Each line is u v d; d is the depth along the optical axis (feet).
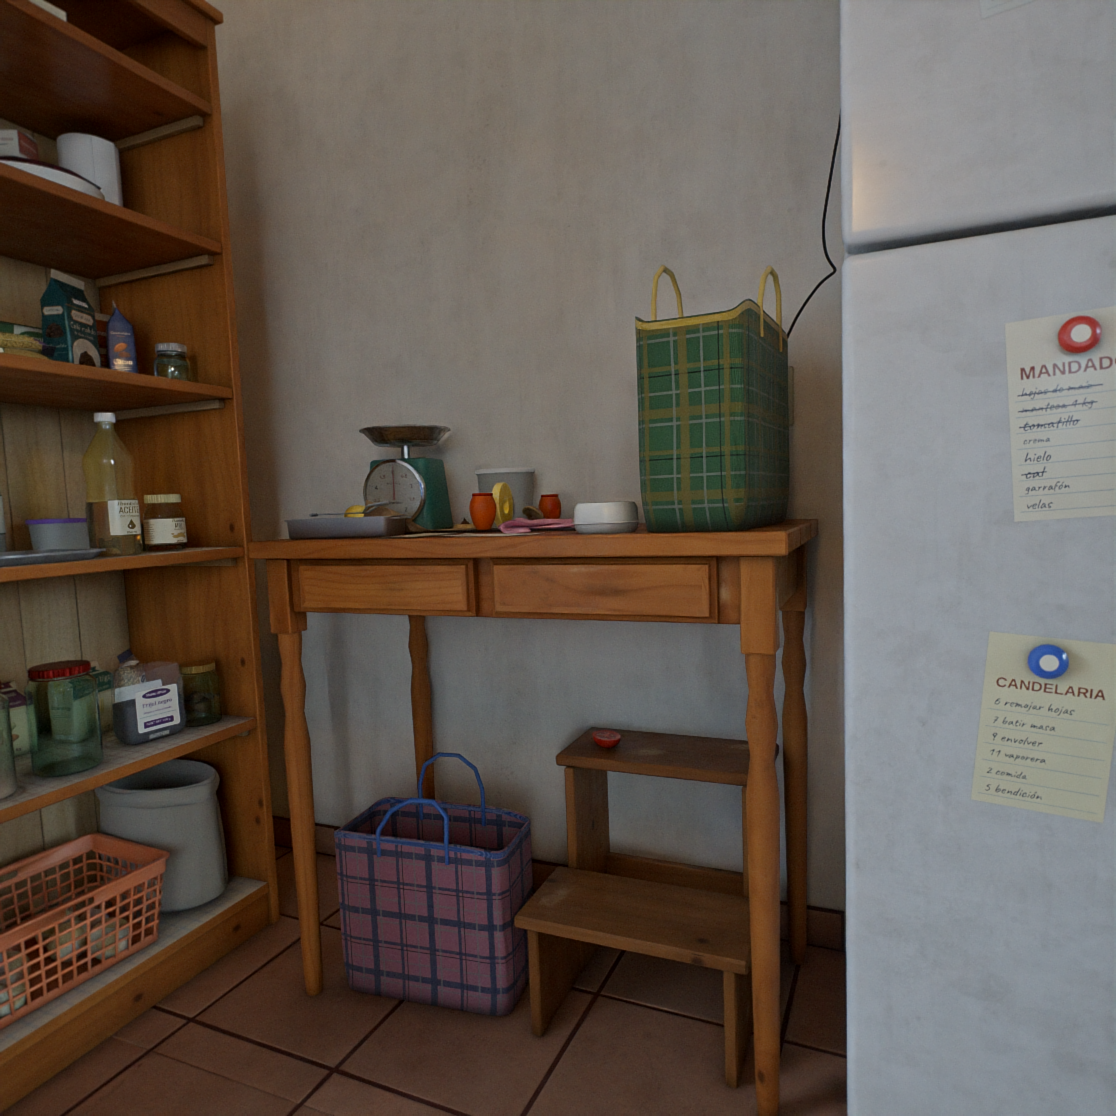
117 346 5.186
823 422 4.772
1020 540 2.336
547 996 4.394
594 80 5.143
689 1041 4.239
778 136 4.720
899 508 2.461
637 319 3.617
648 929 4.092
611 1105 3.811
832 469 4.776
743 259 4.870
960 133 2.299
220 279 5.232
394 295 5.922
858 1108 2.694
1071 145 2.194
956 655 2.435
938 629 2.449
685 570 3.502
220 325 5.271
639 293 5.157
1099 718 2.296
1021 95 2.230
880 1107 2.663
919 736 2.501
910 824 2.537
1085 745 2.317
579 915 4.257
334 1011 4.609
